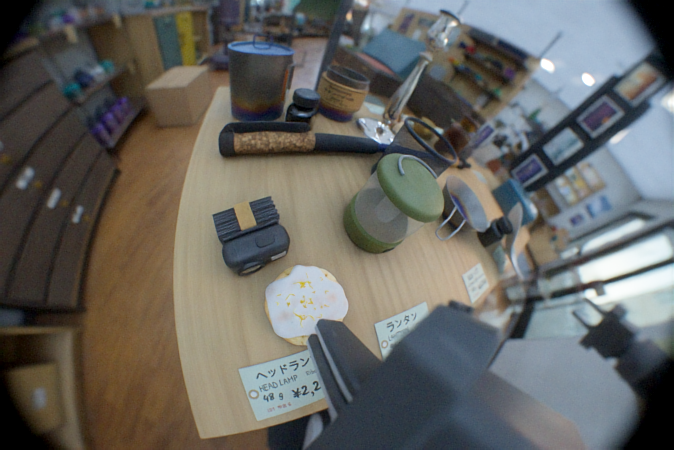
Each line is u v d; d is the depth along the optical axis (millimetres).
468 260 251
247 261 121
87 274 414
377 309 166
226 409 82
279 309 128
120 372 317
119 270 511
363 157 280
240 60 154
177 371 439
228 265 115
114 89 686
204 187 168
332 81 247
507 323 1137
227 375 97
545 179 477
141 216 670
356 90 255
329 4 866
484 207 378
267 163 212
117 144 763
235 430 74
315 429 314
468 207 299
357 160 271
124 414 233
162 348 459
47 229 221
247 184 188
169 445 249
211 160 187
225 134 170
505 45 1147
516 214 252
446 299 198
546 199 2510
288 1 3119
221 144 171
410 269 203
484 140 583
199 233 145
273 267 156
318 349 87
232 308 126
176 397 379
